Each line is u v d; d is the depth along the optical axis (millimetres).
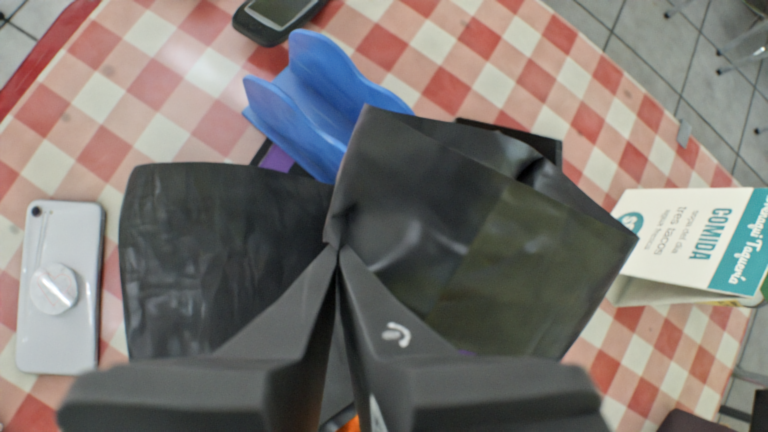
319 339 90
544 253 124
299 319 82
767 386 591
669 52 1431
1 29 923
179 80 313
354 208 130
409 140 110
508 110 375
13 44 927
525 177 185
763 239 241
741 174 1464
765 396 569
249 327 78
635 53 1383
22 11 939
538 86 386
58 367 265
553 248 124
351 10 351
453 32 371
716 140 1445
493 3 385
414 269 116
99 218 283
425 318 125
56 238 274
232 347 71
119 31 305
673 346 397
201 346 296
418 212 115
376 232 121
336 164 277
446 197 112
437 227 115
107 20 303
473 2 380
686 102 1423
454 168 109
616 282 384
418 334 79
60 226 275
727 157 1452
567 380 50
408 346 75
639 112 414
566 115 390
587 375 52
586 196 176
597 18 1357
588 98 399
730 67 1430
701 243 280
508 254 121
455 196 112
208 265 300
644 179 406
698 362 404
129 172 298
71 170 287
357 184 124
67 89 291
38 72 542
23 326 262
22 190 277
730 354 417
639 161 407
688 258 281
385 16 358
